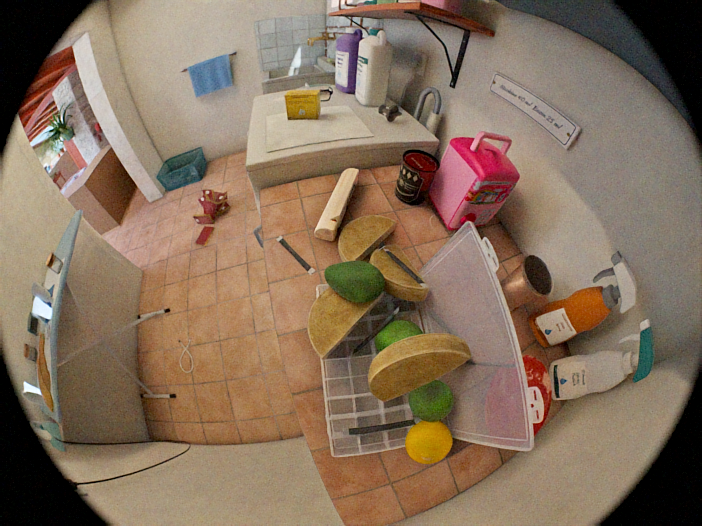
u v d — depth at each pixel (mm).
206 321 1146
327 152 496
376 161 568
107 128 804
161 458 407
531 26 164
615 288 166
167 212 1595
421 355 197
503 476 174
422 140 546
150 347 983
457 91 476
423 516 159
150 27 493
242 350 1086
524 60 240
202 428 793
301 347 322
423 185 440
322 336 277
